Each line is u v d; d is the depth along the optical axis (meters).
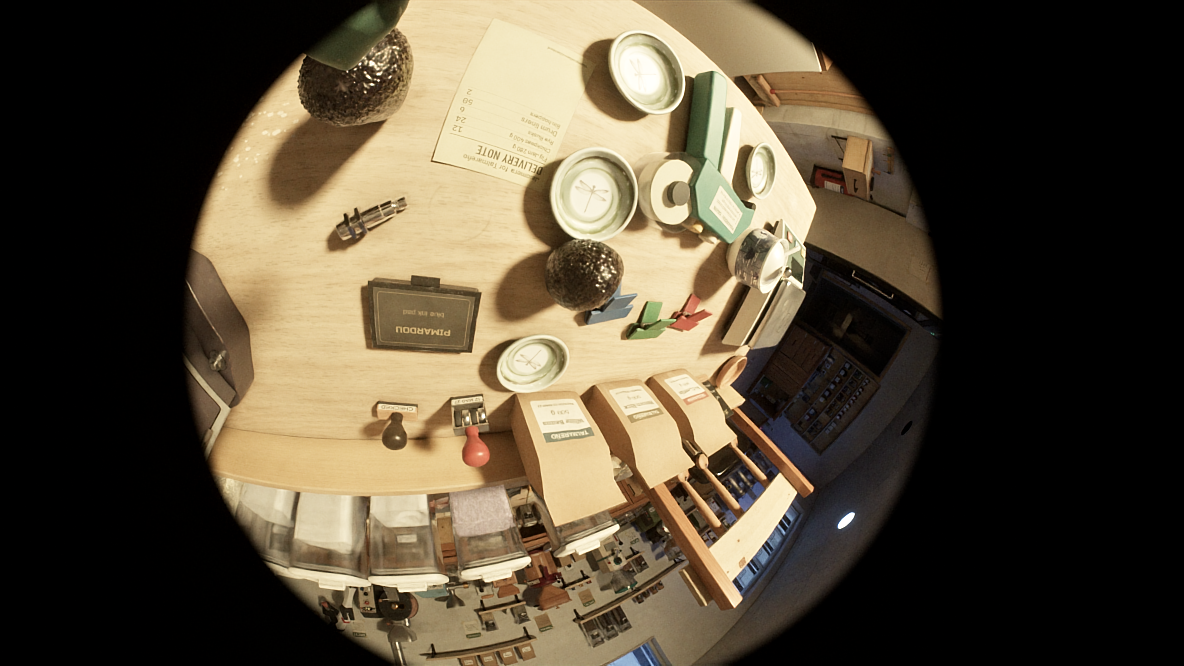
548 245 0.247
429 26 0.088
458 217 0.198
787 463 0.485
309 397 0.218
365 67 0.054
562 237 0.248
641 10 0.117
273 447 0.195
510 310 0.273
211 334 0.090
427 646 0.748
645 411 0.367
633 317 0.355
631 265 0.301
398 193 0.165
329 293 0.179
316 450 0.234
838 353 2.904
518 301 0.270
